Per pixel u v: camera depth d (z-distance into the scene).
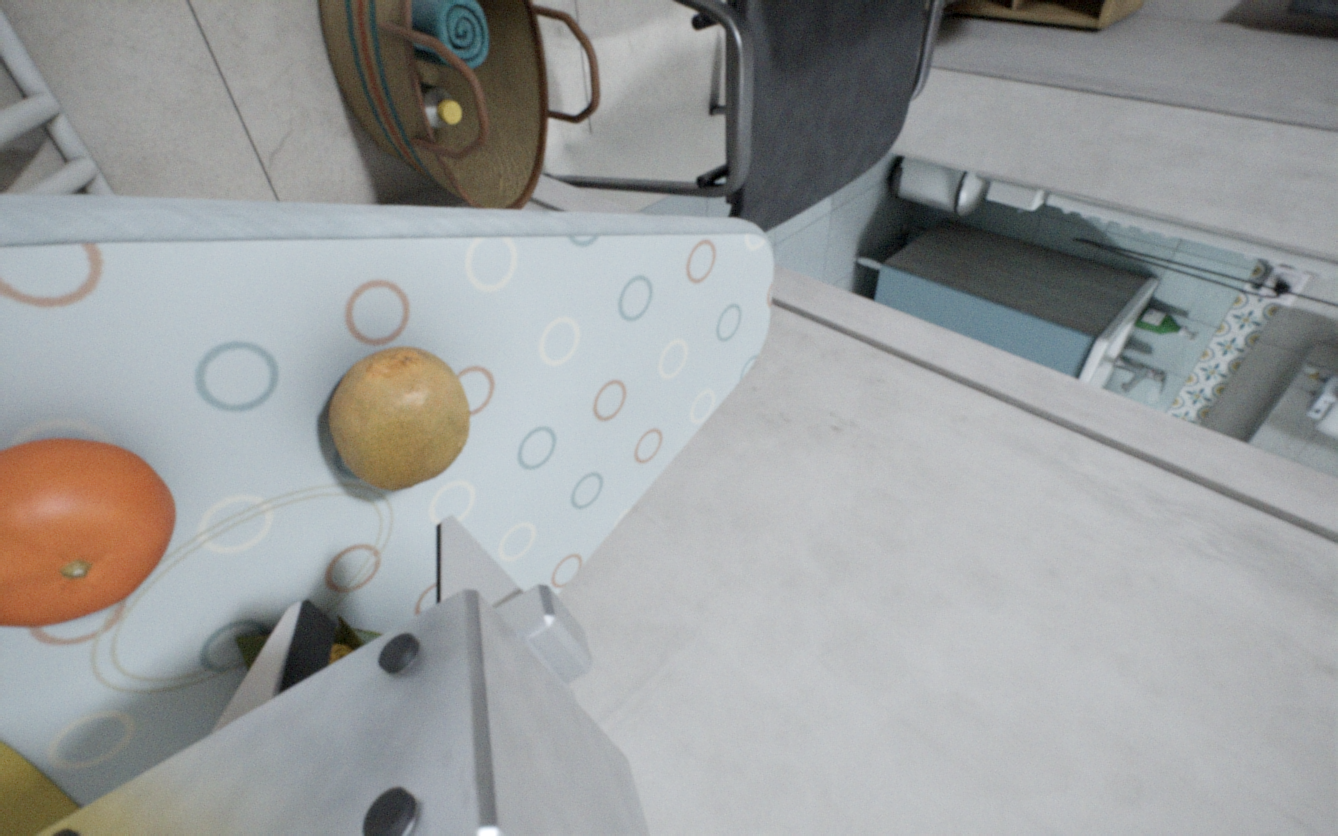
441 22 0.800
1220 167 1.279
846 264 2.388
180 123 0.862
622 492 0.415
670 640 0.498
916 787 0.415
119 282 0.184
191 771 0.098
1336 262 1.313
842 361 0.740
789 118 0.988
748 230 0.391
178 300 0.196
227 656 0.263
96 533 0.174
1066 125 1.420
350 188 1.050
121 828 0.095
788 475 0.617
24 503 0.165
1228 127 1.241
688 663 0.484
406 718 0.088
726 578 0.536
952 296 2.158
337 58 0.921
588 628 0.509
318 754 0.090
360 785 0.083
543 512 0.367
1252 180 1.256
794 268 2.140
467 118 1.040
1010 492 0.588
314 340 0.231
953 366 0.706
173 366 0.203
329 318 0.231
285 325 0.222
